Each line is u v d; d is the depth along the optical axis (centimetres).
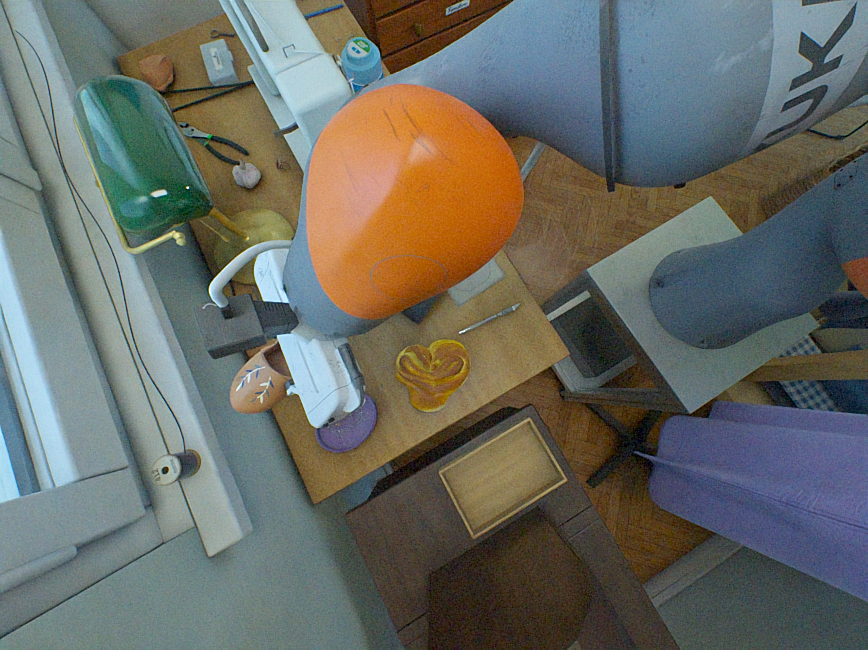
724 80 13.1
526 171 28.6
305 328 31.3
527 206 156.5
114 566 31.8
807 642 84.5
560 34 16.2
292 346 33.5
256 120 79.6
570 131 19.2
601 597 37.1
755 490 59.8
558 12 15.9
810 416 68.4
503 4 104.2
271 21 49.2
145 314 42.9
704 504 73.3
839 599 89.2
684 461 82.2
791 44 12.2
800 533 55.1
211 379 54.6
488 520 59.4
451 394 66.4
